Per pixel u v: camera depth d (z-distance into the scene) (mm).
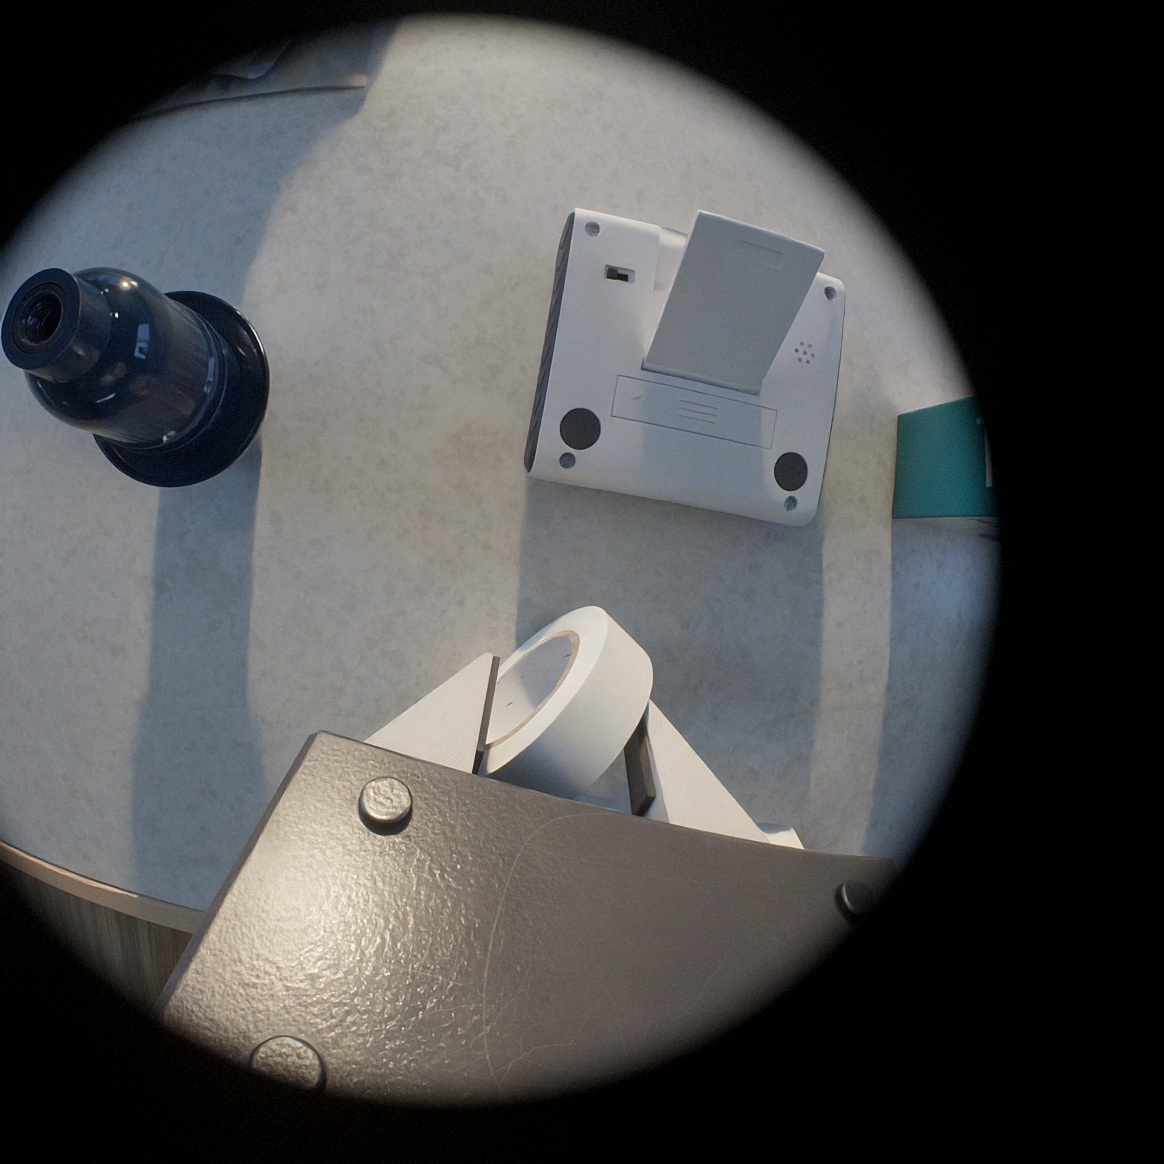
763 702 160
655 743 104
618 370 136
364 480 157
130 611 160
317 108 151
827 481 156
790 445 137
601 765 99
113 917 967
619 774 162
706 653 159
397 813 51
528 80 149
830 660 159
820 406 136
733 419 137
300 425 157
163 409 106
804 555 157
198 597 160
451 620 159
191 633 160
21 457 158
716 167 151
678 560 158
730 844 55
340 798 53
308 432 157
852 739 161
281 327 155
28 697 162
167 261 154
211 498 158
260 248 154
